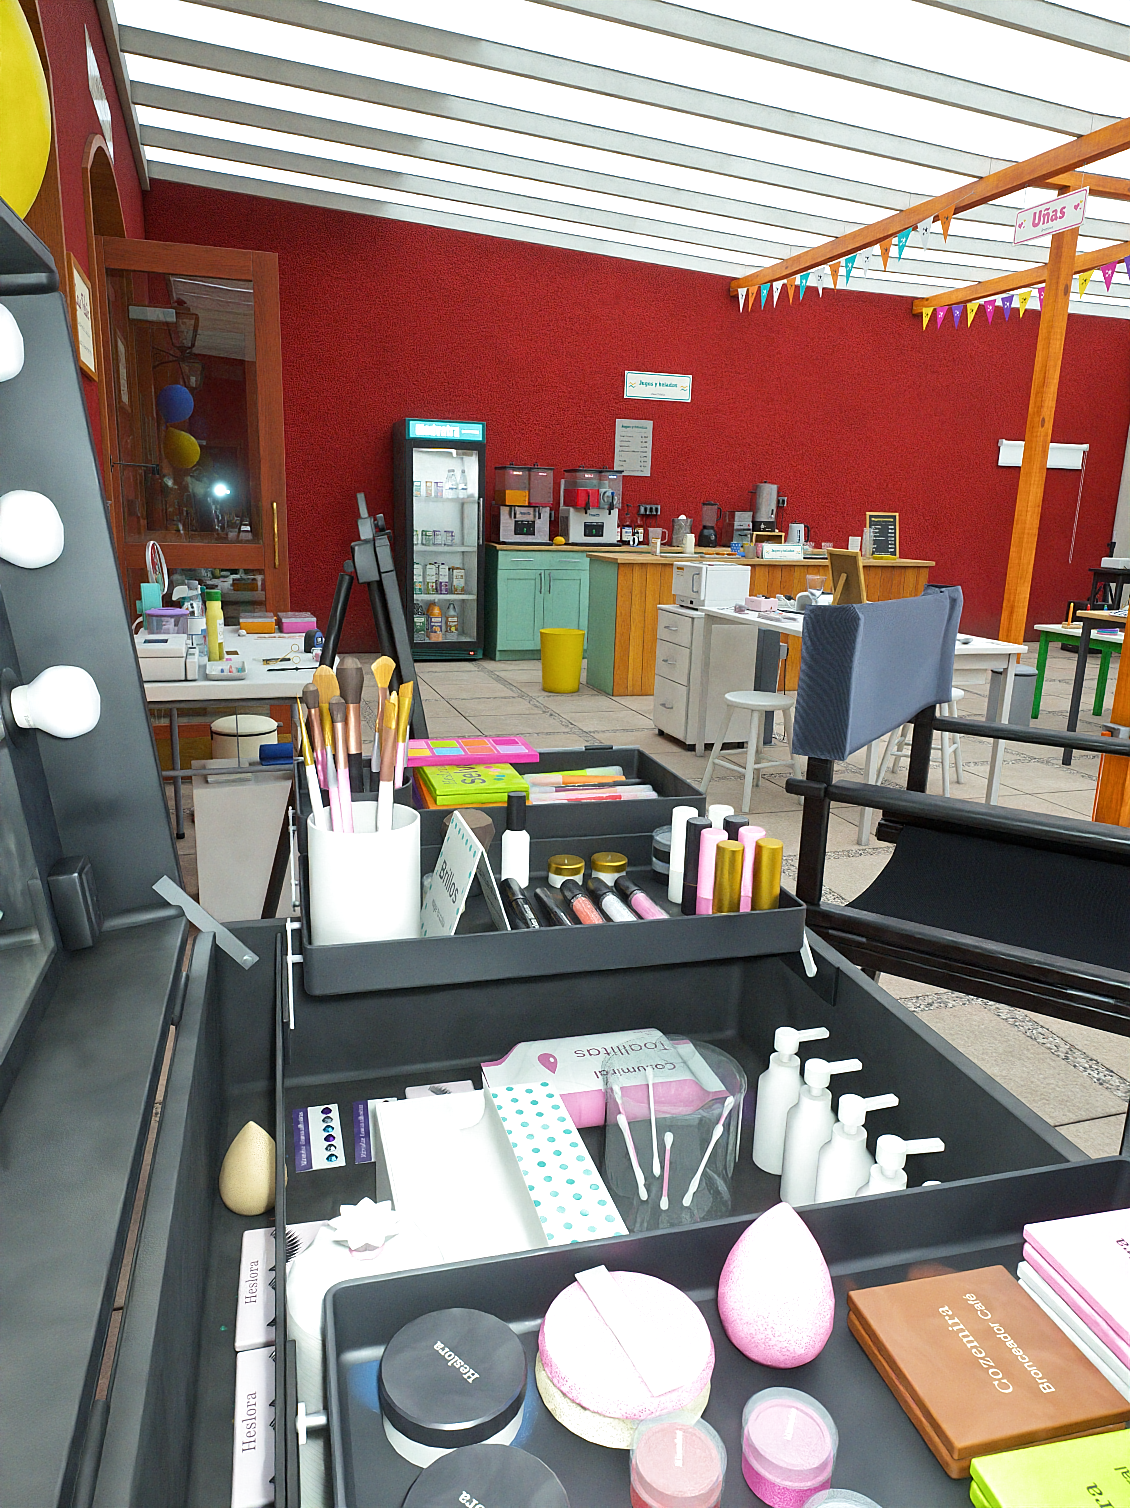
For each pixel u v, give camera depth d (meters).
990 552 9.941
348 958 0.640
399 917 0.655
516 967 0.672
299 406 7.735
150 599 2.934
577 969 0.684
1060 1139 0.525
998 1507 0.306
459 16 4.594
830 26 4.415
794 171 6.111
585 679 7.373
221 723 3.884
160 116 6.123
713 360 8.637
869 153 5.508
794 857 3.713
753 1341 0.360
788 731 4.320
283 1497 0.330
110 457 3.823
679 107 5.127
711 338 8.586
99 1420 0.347
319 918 0.654
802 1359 0.361
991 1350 0.361
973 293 8.346
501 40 4.792
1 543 0.606
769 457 9.000
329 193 7.312
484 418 8.173
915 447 9.418
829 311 8.849
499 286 7.970
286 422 7.734
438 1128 0.627
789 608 5.073
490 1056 0.835
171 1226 0.450
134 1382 0.366
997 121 5.237
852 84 4.952
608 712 6.222
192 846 3.645
